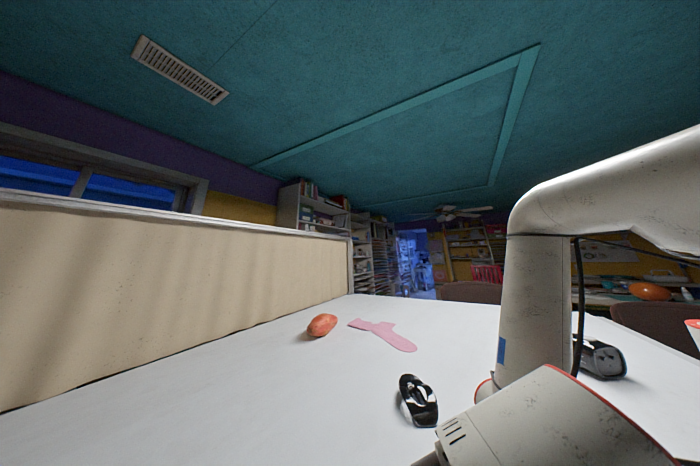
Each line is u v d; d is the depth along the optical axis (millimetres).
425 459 163
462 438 155
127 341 526
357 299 1287
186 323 638
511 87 941
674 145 166
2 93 796
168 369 510
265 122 1149
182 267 656
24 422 350
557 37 729
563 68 853
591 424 138
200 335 667
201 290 691
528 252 290
